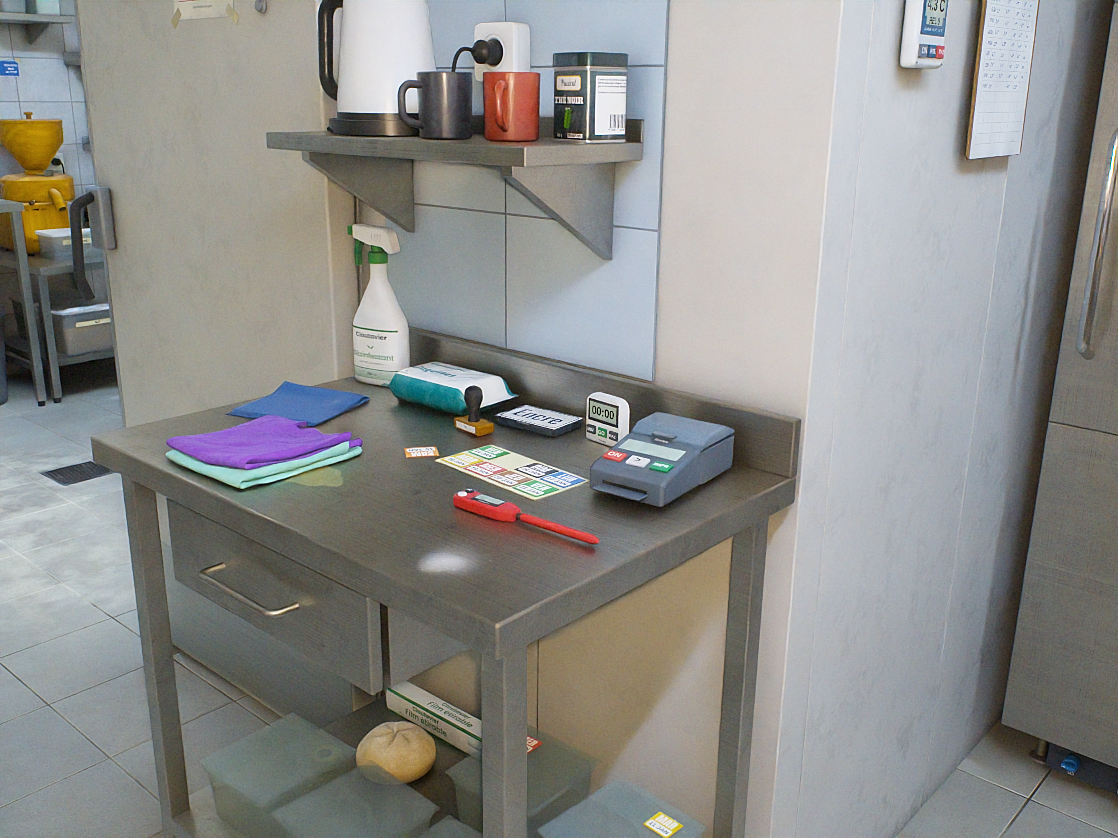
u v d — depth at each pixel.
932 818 2.082
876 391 1.533
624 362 1.566
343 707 2.174
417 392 1.666
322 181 1.845
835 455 1.474
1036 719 2.133
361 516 1.248
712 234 1.422
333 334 1.923
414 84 1.420
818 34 1.262
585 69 1.369
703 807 1.661
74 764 2.217
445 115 1.431
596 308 1.580
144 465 1.427
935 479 1.788
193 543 1.388
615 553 1.156
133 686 2.509
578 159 1.364
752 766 1.575
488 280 1.723
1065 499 2.001
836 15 1.242
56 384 4.735
